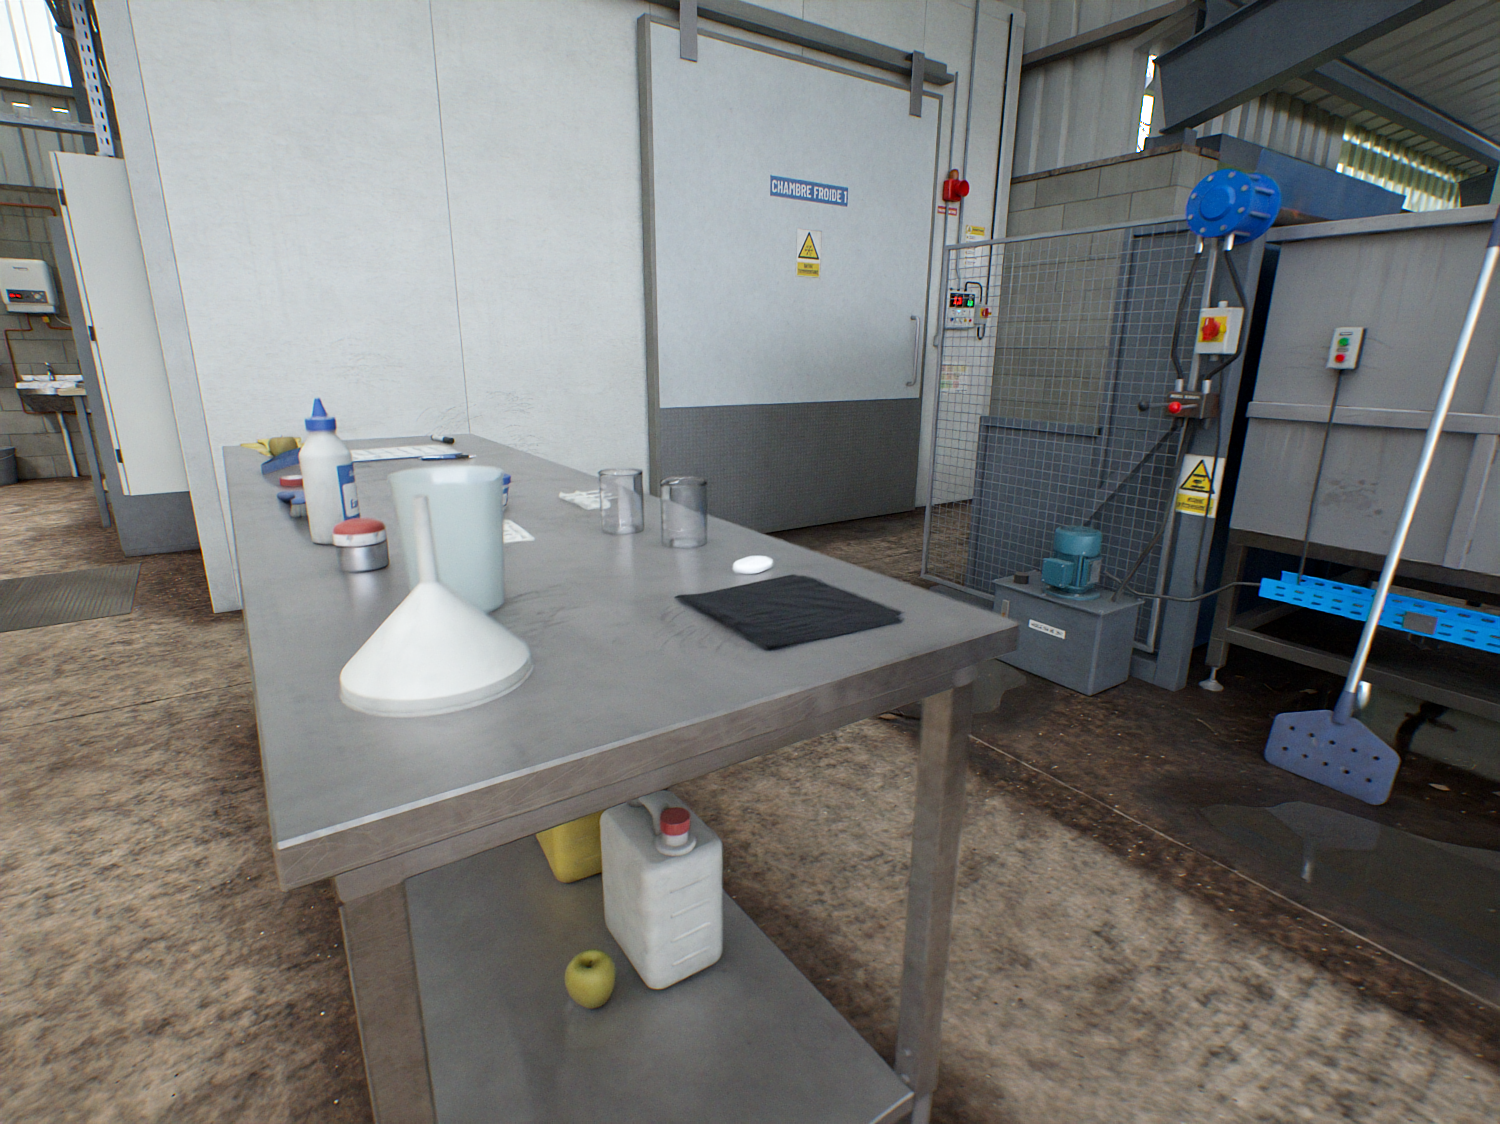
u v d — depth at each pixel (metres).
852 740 2.391
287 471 1.764
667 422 4.411
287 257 3.309
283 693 0.644
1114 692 2.745
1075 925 1.630
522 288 3.893
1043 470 3.232
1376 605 2.085
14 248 6.414
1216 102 4.557
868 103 4.693
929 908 0.919
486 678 0.634
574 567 1.019
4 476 6.474
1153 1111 1.232
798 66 4.365
